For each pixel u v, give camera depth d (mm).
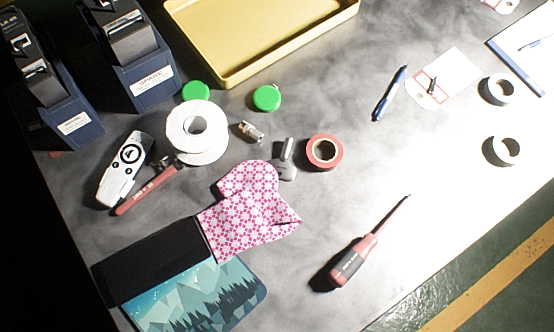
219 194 688
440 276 1473
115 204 665
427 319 1419
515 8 845
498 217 679
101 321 1403
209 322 611
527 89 771
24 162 1614
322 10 826
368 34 811
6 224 1521
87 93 755
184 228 655
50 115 606
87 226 665
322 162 690
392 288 636
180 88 749
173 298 623
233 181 692
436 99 758
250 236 653
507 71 786
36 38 644
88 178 695
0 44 1823
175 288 628
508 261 1493
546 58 791
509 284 1463
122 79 638
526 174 707
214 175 700
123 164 682
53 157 707
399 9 836
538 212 1564
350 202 686
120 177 675
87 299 1429
